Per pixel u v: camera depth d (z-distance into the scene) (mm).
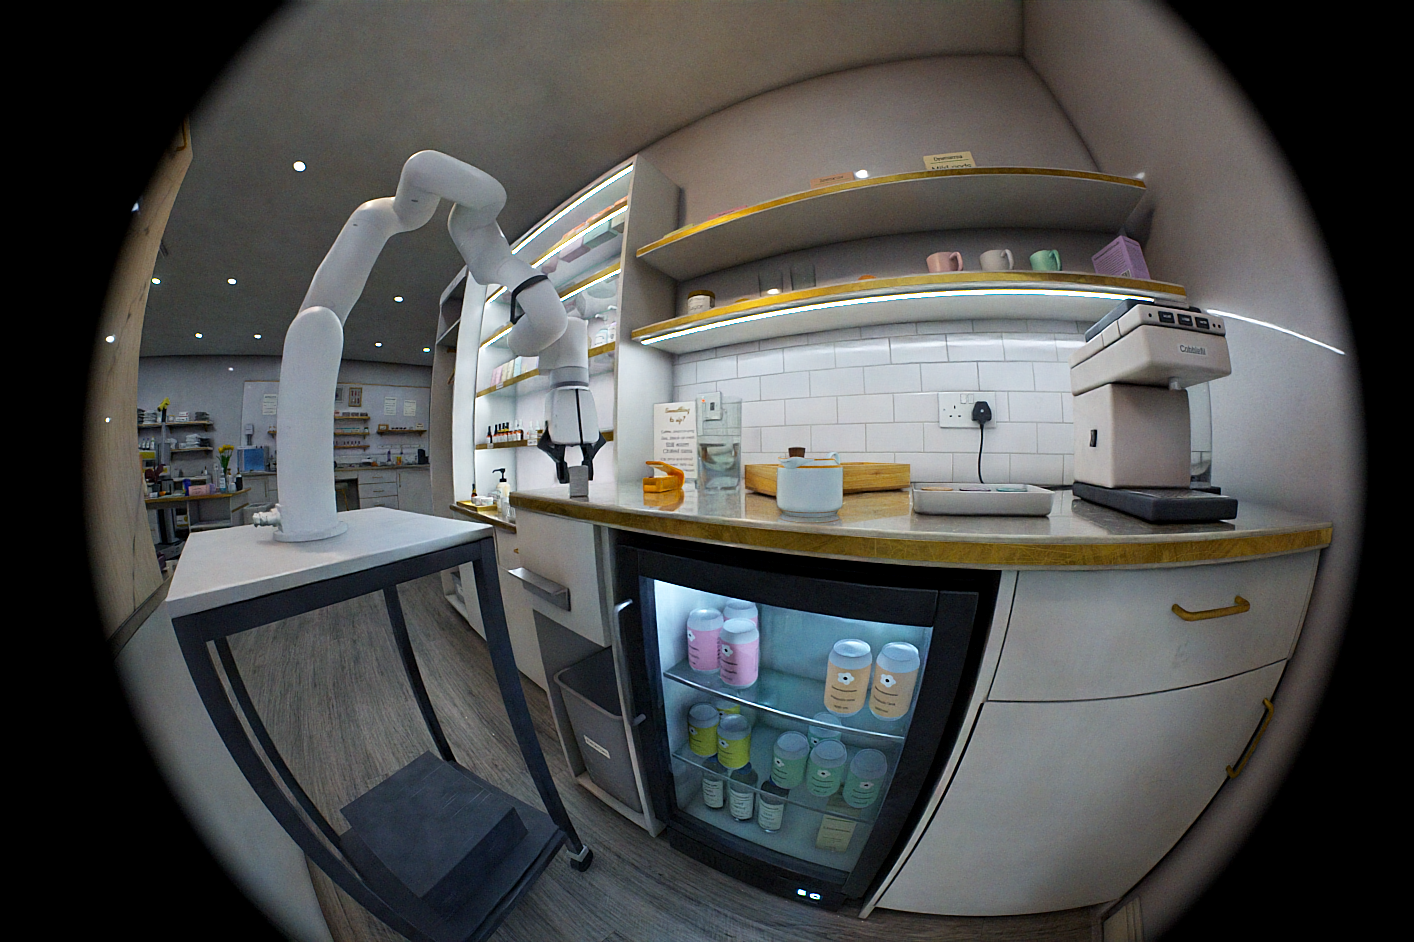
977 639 337
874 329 852
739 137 1024
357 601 1541
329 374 277
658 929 316
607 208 1151
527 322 506
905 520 369
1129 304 221
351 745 531
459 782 414
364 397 3489
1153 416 257
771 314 799
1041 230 581
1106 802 147
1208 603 125
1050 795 206
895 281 622
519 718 431
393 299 2177
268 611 122
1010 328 667
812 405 953
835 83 801
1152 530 187
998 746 262
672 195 1133
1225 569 114
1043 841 185
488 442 1594
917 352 800
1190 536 146
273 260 861
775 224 820
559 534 607
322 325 246
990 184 501
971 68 527
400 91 475
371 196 966
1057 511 341
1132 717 166
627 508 504
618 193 1137
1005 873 200
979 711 282
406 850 200
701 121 1108
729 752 552
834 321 846
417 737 727
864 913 312
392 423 3932
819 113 856
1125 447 288
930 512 390
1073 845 150
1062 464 619
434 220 1418
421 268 1882
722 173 1071
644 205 1013
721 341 1040
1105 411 316
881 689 428
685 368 1164
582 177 1432
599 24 539
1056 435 625
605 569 567
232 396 1545
